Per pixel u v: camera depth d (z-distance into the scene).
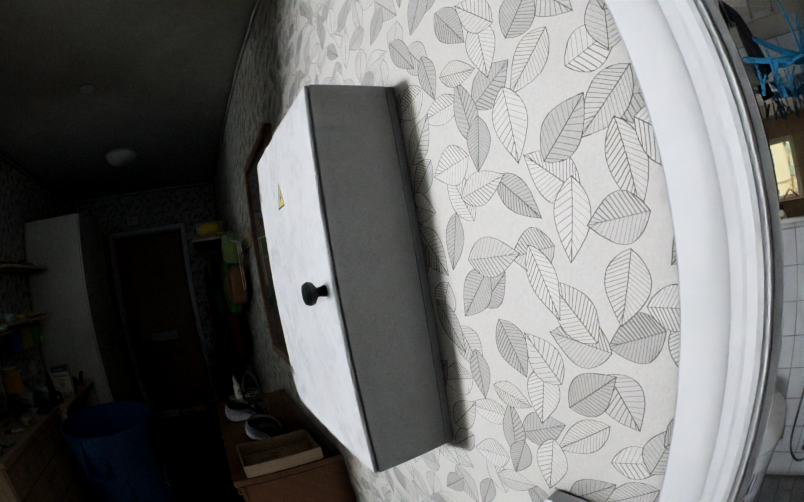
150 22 1.144
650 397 0.228
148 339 3.514
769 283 0.141
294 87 0.898
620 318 0.257
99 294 2.428
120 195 3.435
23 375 1.365
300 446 1.063
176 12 1.157
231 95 2.048
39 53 0.913
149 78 1.573
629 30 0.194
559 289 0.312
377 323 0.451
